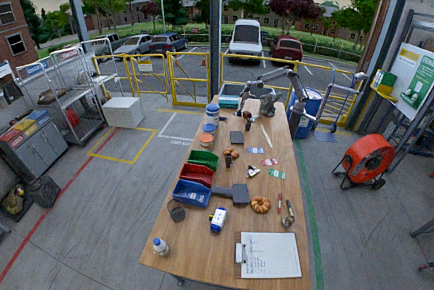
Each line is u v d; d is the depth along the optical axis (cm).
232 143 135.0
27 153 178.9
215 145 134.3
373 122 262.9
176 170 228.0
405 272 117.2
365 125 290.7
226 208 94.6
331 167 233.4
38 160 196.8
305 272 67.9
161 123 310.8
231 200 98.5
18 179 199.7
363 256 138.5
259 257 74.2
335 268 134.2
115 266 135.8
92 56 287.2
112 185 205.8
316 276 131.0
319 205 187.9
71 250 140.2
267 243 79.1
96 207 180.7
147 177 217.8
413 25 155.4
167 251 73.6
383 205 180.8
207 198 96.3
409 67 170.1
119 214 176.8
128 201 190.0
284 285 64.5
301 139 281.4
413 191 192.4
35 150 191.5
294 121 175.9
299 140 279.2
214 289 127.5
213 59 286.2
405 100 173.6
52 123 213.8
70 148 257.1
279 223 87.4
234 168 117.0
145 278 131.1
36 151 192.6
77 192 193.8
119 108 274.7
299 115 167.2
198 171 112.3
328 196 196.7
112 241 153.5
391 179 212.3
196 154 121.4
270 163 120.5
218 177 111.1
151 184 209.8
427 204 172.8
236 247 76.5
